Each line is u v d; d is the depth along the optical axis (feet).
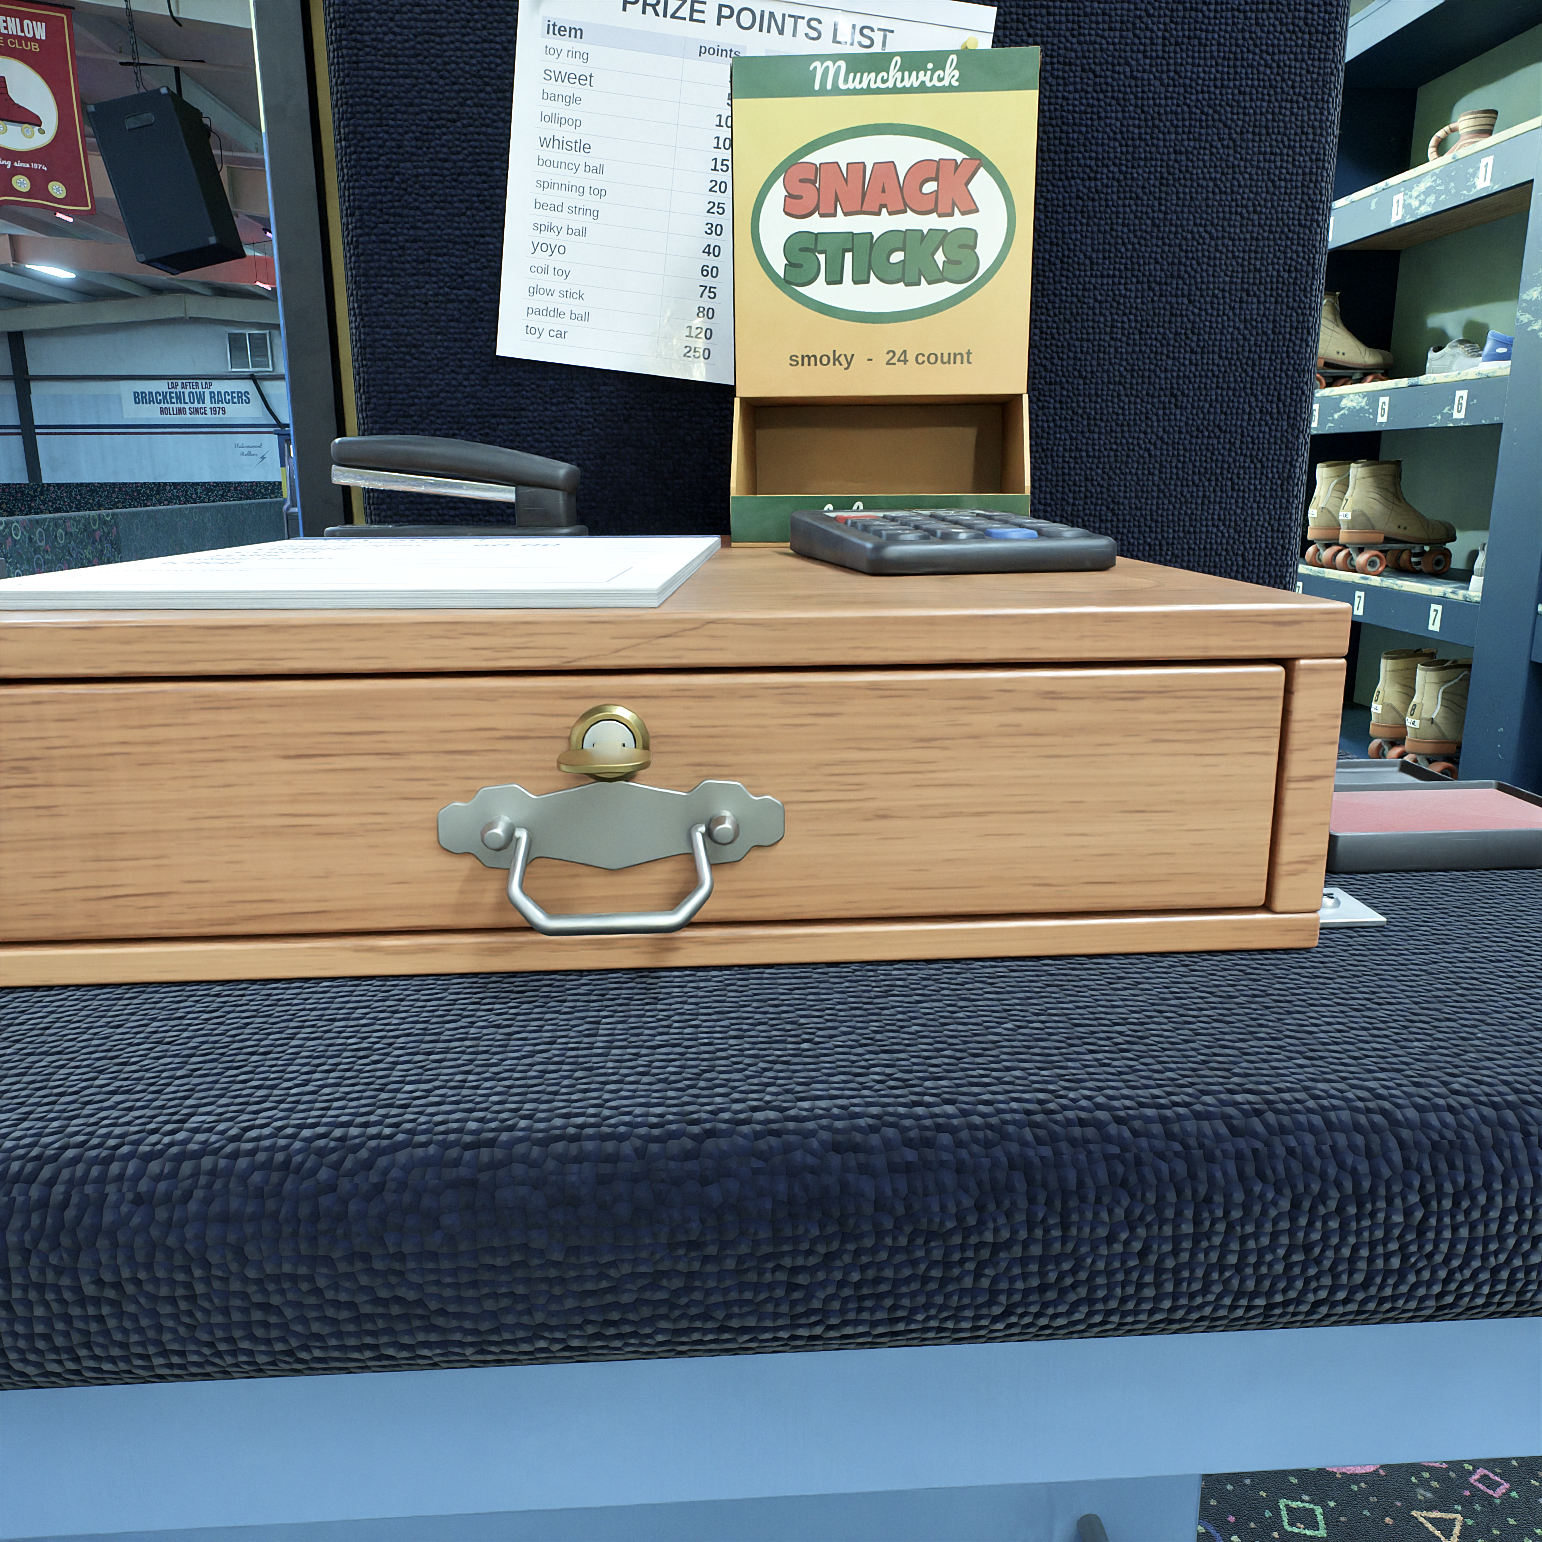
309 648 1.133
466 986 1.198
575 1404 1.071
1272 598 1.230
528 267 2.537
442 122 2.473
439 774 1.167
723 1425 1.085
